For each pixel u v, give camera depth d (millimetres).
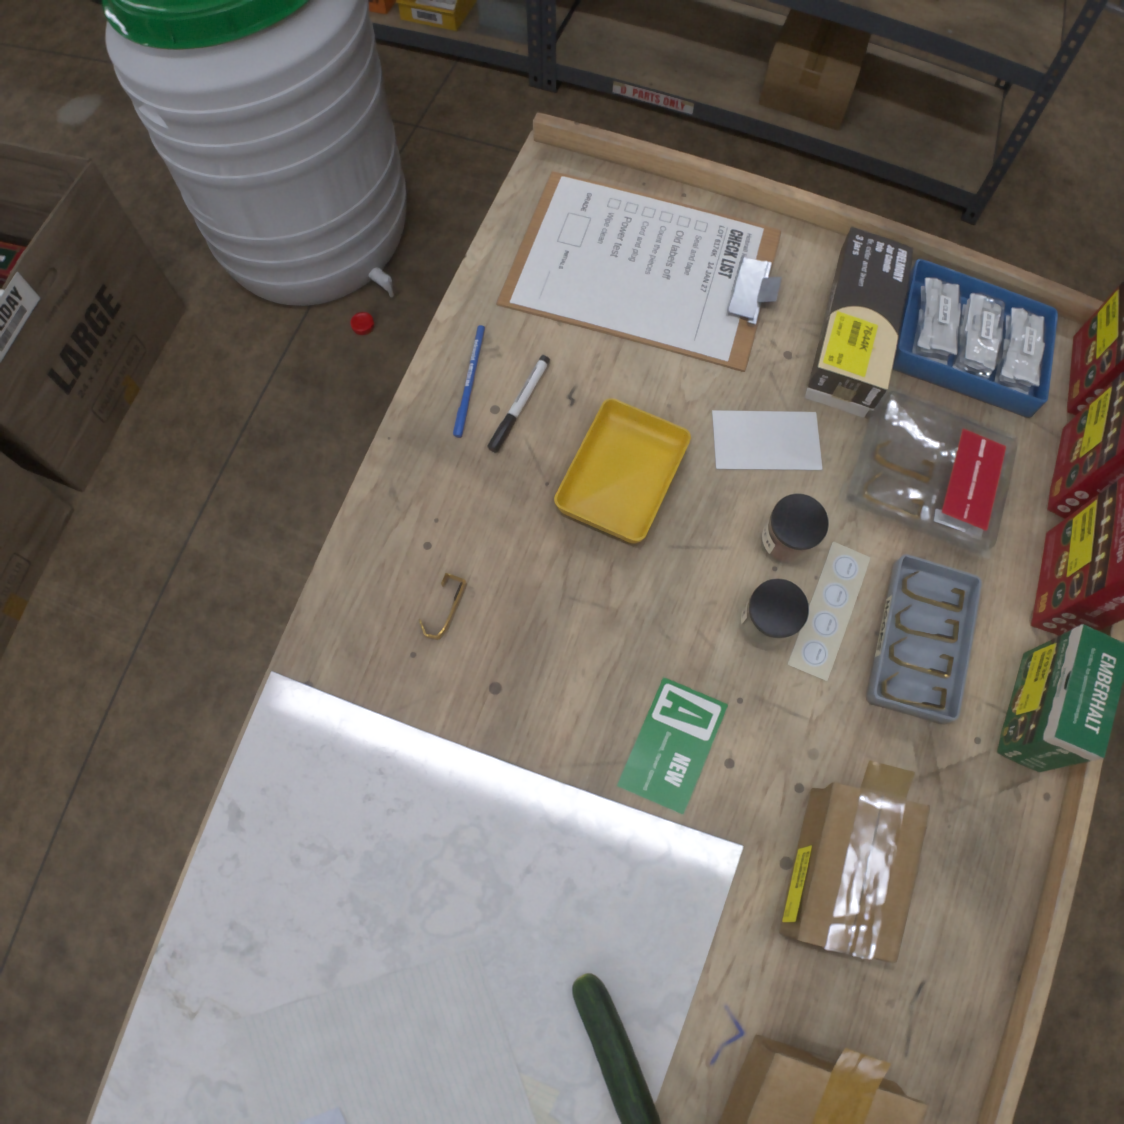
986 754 951
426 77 2335
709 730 953
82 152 2250
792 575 1009
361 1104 822
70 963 1625
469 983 866
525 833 914
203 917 876
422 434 1052
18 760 1747
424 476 1035
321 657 968
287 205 1709
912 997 870
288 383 2029
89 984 1614
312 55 1428
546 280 1117
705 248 1139
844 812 845
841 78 2037
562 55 2240
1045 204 2263
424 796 923
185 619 1853
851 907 817
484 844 910
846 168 2268
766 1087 756
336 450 1979
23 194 1775
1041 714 874
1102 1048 1615
